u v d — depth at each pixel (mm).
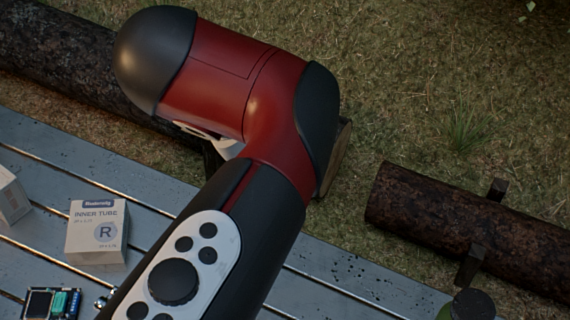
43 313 1104
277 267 506
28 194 1239
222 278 464
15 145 1295
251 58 575
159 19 589
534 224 1888
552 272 1848
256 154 522
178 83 584
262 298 494
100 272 1161
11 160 1277
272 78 564
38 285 1146
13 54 2172
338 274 1173
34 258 1172
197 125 616
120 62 593
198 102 584
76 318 1117
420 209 1921
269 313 1131
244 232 483
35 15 2175
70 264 1163
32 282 1149
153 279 449
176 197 1245
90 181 1259
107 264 1170
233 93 570
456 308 932
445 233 1907
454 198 1922
